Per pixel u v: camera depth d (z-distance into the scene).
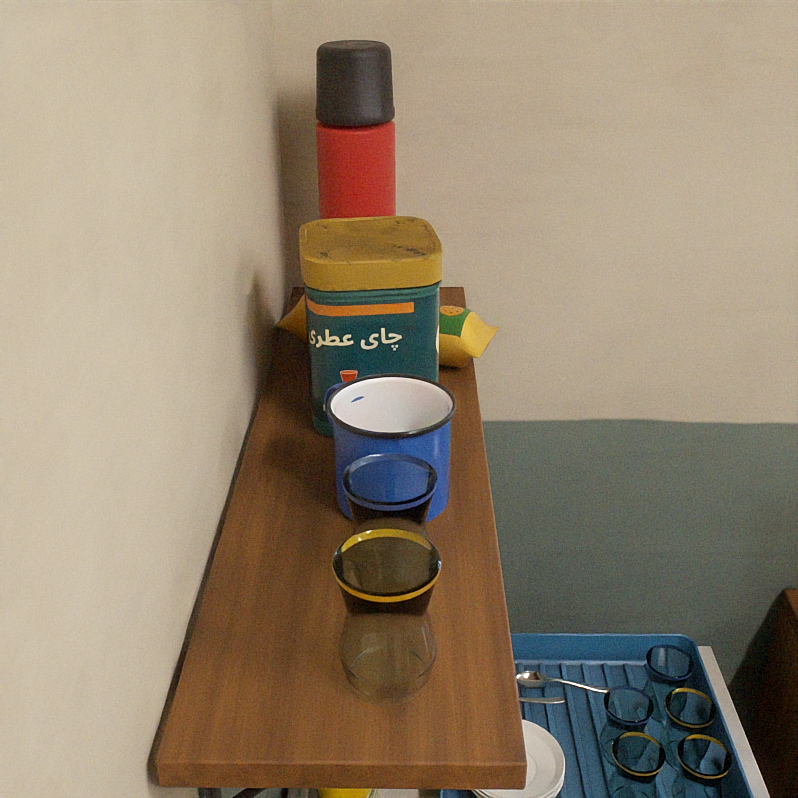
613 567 1.273
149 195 0.509
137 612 0.487
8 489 0.330
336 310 0.727
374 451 0.637
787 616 1.266
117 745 0.454
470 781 0.496
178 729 0.511
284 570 0.629
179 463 0.576
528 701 1.213
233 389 0.752
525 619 1.316
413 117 1.005
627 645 1.279
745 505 1.224
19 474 0.340
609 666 1.283
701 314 1.103
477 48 0.972
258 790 0.626
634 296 1.094
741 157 1.019
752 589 1.287
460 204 1.047
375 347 0.744
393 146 0.921
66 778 0.387
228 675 0.546
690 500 1.222
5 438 0.328
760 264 1.074
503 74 0.984
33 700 0.353
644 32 0.963
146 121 0.503
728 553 1.260
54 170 0.373
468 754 0.495
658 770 1.028
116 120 0.452
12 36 0.333
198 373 0.628
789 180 1.030
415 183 1.037
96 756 0.424
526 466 1.202
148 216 0.507
